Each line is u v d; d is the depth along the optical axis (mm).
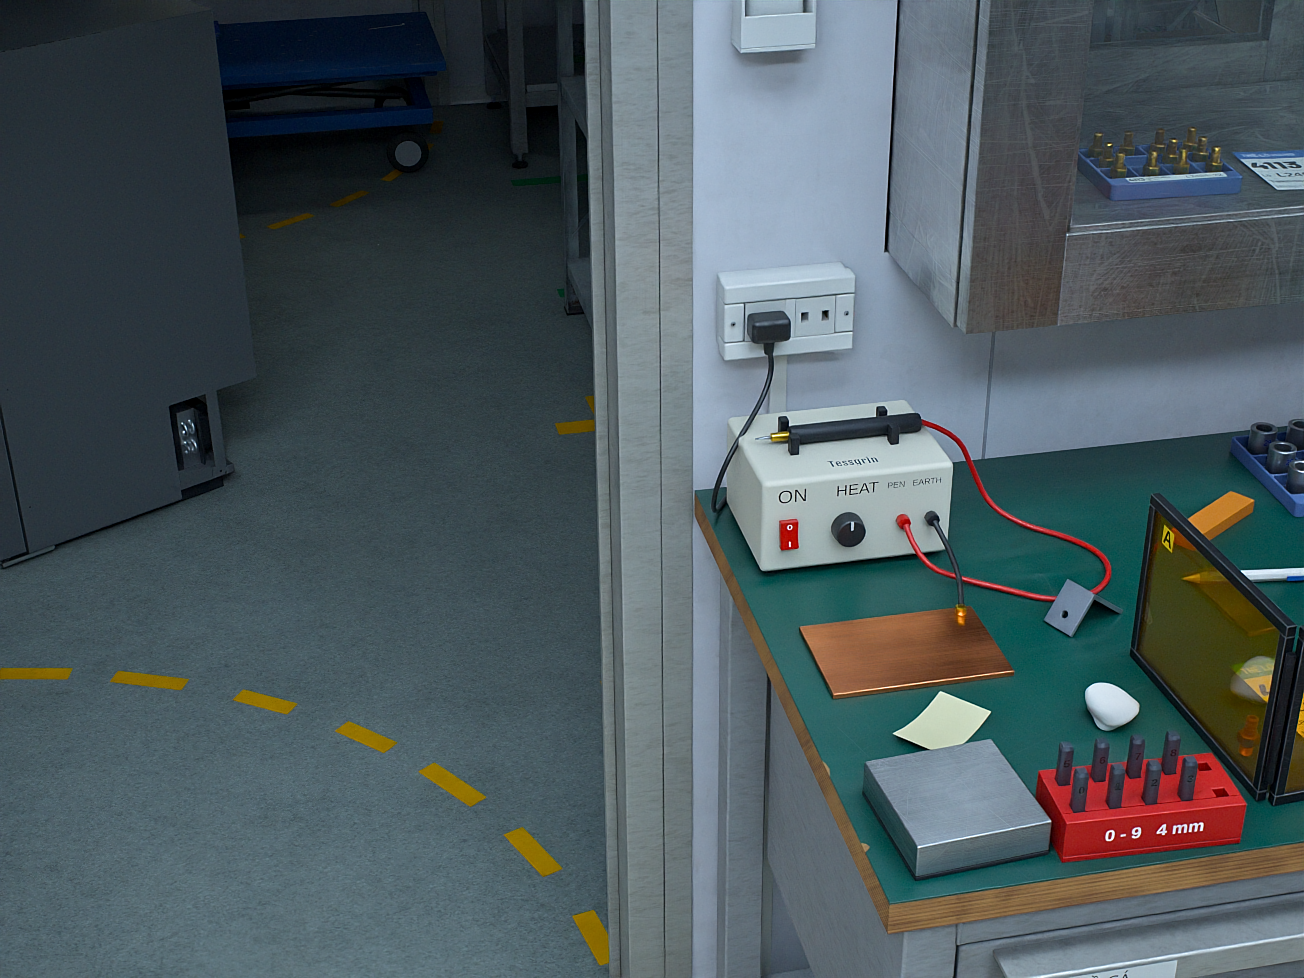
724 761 1883
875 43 1624
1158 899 1357
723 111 1624
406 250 4480
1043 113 1467
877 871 1306
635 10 1564
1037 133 1474
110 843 2583
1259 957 1360
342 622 3064
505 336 4043
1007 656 1536
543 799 2659
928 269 1611
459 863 2540
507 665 2952
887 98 1650
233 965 2373
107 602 3123
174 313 3243
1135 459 1830
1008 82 1449
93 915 2456
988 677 1506
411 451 3583
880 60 1632
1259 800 1369
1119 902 1350
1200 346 1837
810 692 1494
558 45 3853
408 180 4908
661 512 1799
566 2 3847
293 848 2570
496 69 5120
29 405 3126
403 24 5101
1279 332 1848
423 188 4854
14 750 2770
